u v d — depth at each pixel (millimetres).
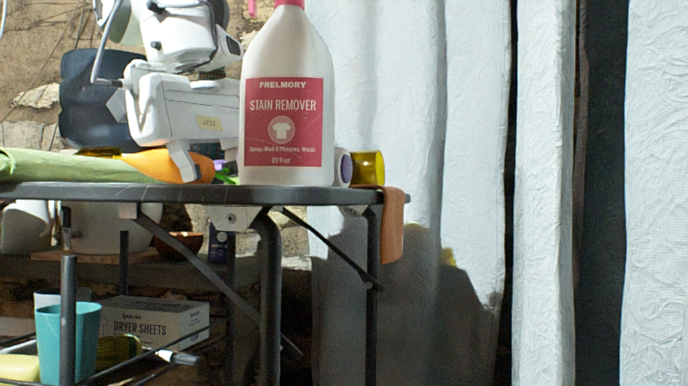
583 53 1178
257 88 579
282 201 507
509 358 1363
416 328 1253
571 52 605
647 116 591
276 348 560
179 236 1326
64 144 1725
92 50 1694
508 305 1357
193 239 1351
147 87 567
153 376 738
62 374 582
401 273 1269
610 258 796
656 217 579
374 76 1342
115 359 737
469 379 1265
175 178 633
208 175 654
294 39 577
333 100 591
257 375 1382
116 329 873
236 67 1577
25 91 1689
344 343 1285
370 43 1337
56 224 1723
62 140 1719
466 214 1292
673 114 570
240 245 1559
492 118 1239
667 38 575
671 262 565
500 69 1242
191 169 615
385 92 1346
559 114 588
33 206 1475
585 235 839
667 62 575
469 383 1264
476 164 1256
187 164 614
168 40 614
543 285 708
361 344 1316
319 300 1413
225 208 567
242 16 1571
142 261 1343
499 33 1245
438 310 1334
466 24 1302
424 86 1258
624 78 787
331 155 588
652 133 585
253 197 514
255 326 1378
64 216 1288
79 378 651
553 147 689
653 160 583
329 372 1281
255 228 565
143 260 1347
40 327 639
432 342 1330
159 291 1293
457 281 1320
